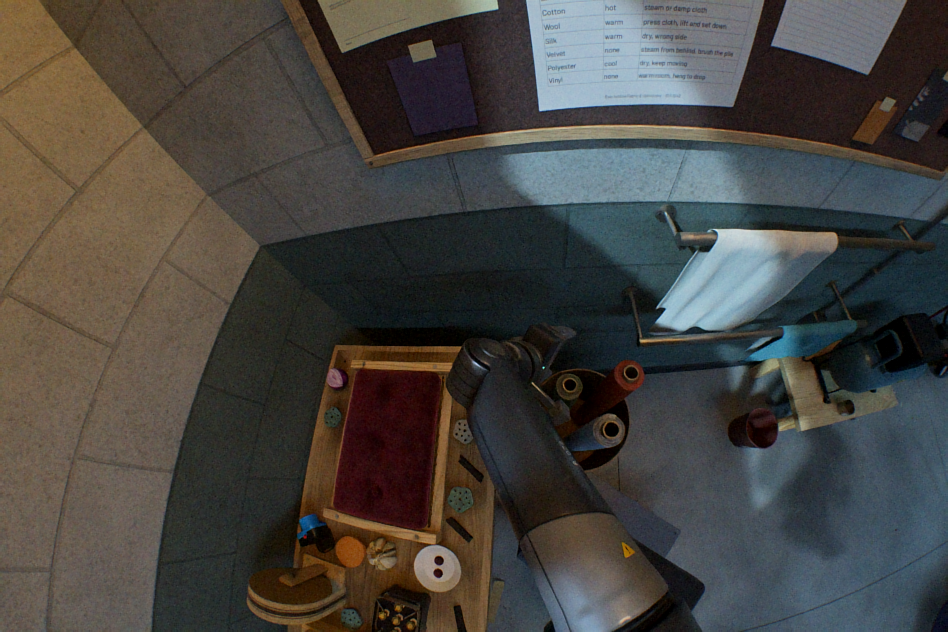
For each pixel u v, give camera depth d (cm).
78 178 22.9
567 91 32.3
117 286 31.6
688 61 25.3
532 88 32.6
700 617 74.4
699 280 47.8
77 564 14.6
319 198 52.6
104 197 27.9
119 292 32.0
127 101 27.2
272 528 58.1
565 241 60.4
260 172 45.9
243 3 20.8
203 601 32.7
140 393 34.4
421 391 74.7
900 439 73.0
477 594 51.5
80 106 20.1
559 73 30.3
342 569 56.9
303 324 83.0
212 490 45.0
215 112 33.7
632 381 64.0
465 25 26.0
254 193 50.6
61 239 21.5
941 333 37.9
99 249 28.1
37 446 15.4
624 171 43.2
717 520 96.5
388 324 106.1
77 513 18.1
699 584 40.5
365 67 30.4
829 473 85.6
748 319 61.1
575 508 16.2
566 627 11.0
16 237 14.6
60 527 14.7
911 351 43.6
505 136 38.9
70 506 17.4
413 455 66.1
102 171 26.7
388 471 64.6
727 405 122.7
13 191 13.2
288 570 52.2
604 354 121.0
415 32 26.8
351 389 84.1
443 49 28.5
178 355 43.4
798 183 36.2
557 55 28.3
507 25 25.8
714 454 112.9
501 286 78.1
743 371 128.5
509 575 106.4
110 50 19.0
